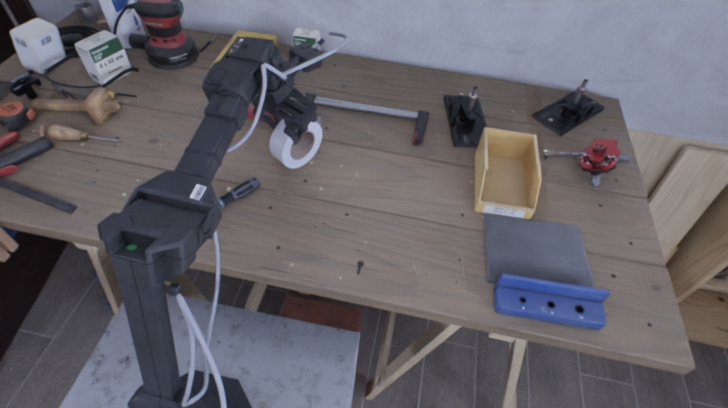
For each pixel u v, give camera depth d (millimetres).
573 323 692
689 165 1188
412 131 984
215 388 759
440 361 1463
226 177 866
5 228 838
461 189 878
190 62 1101
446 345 1499
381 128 986
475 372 1446
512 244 789
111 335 818
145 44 1085
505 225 817
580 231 825
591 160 838
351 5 1103
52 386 1351
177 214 495
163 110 989
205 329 835
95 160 878
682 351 682
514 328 692
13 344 1427
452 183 887
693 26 978
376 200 848
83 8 1169
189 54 1089
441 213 835
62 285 1570
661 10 969
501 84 1118
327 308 1386
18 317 1445
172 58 1065
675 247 1406
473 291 731
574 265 761
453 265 762
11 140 882
